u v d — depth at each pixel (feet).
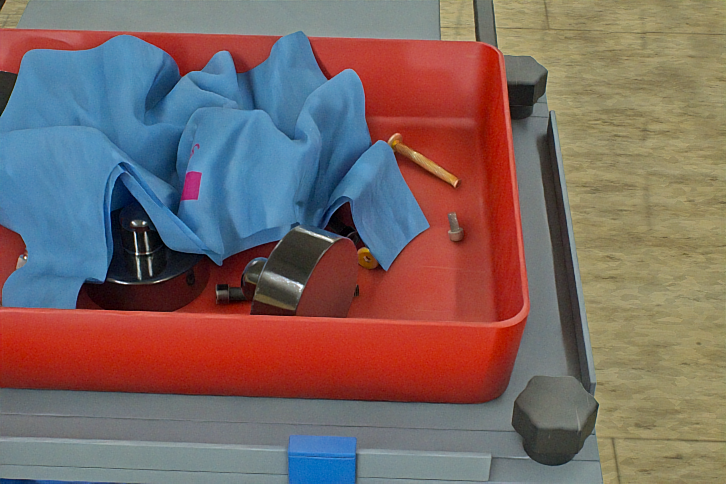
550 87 9.008
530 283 2.677
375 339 2.271
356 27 3.360
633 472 6.277
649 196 8.032
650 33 9.619
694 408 6.618
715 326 7.106
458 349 2.282
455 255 2.725
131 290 2.512
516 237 2.435
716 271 7.474
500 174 2.729
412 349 2.286
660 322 7.125
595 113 8.758
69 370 2.360
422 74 3.040
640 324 7.110
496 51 2.964
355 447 2.217
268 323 2.251
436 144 3.045
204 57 3.033
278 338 2.278
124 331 2.279
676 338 7.026
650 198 8.016
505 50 9.393
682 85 9.054
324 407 2.394
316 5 3.449
